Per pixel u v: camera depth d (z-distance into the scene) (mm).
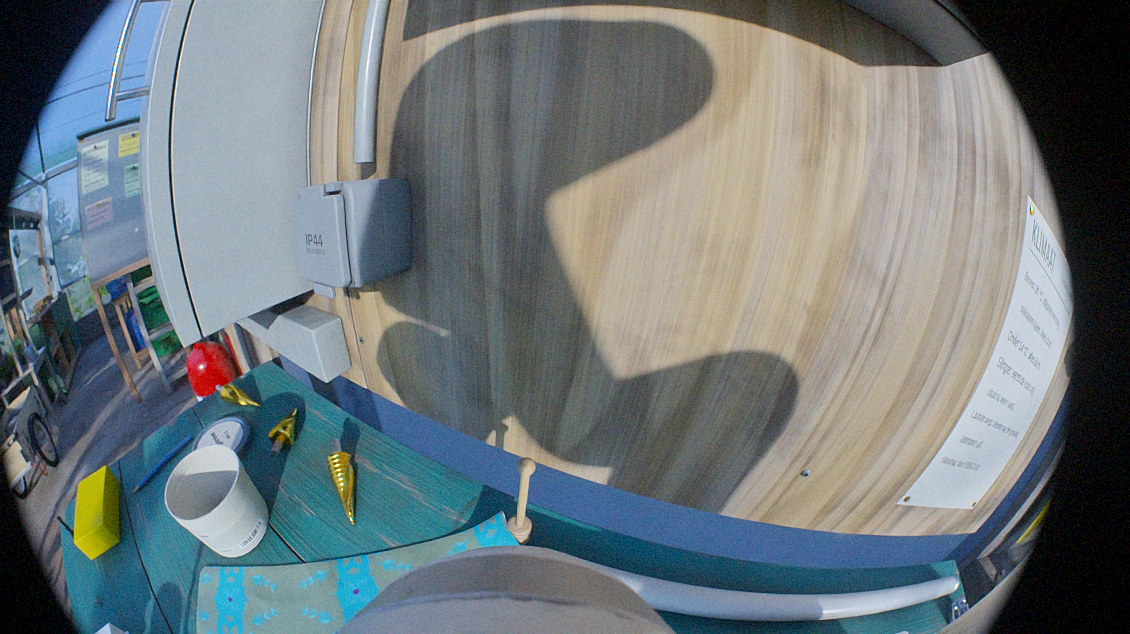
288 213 222
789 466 169
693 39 96
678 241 148
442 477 293
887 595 97
